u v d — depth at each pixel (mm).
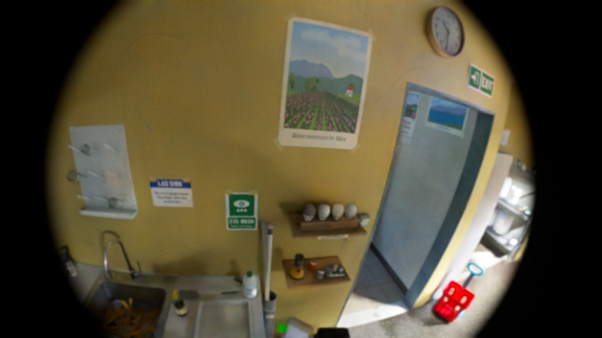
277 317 1468
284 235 1166
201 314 921
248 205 1054
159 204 964
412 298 1894
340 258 1322
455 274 1902
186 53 747
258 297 1081
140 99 774
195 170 939
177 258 1104
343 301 1535
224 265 1177
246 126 909
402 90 969
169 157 893
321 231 967
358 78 911
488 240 3081
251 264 1207
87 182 832
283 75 853
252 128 917
